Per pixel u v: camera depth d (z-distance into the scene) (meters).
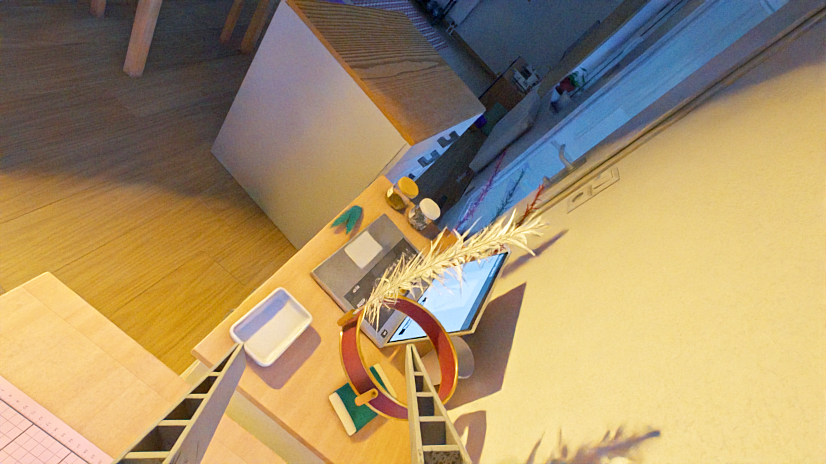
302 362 0.696
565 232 1.015
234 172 1.678
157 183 1.464
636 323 0.588
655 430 0.443
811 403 0.352
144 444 0.130
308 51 1.284
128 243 1.291
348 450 0.665
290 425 0.628
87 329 0.506
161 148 1.552
